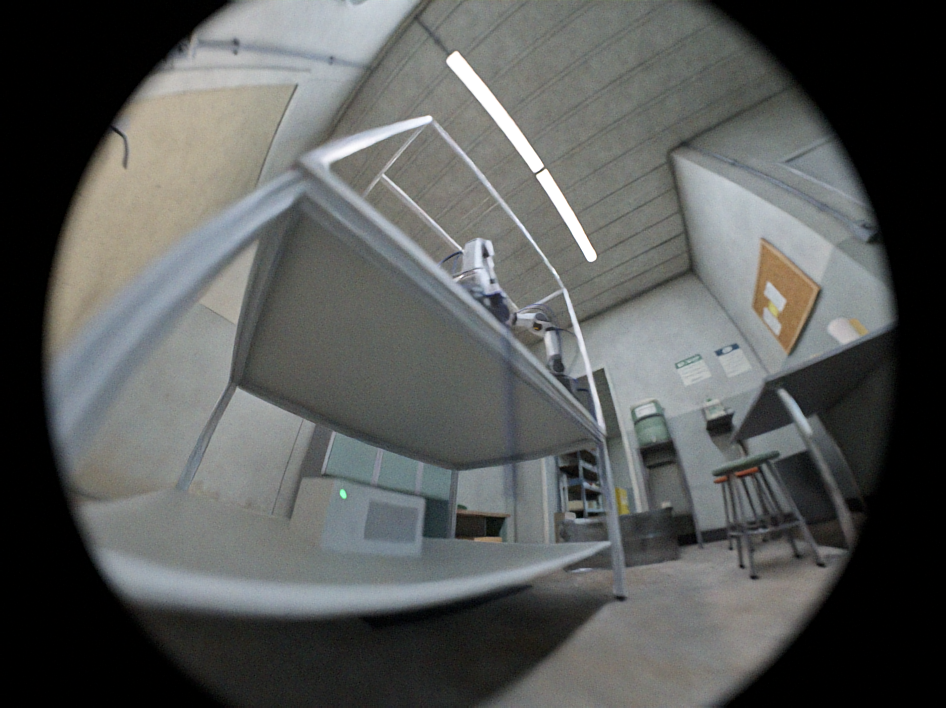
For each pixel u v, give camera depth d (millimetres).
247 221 203
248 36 435
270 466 1223
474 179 2141
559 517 3209
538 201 2274
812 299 837
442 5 1002
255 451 1188
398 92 1509
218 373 1158
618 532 814
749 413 911
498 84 1458
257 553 236
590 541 1344
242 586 133
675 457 1955
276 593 144
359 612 539
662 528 1255
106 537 93
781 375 638
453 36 1179
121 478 614
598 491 4551
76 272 391
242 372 778
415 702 227
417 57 1297
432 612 627
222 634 252
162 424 841
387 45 1178
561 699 232
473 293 535
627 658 314
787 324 1145
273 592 144
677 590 631
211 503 507
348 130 1731
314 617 447
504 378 707
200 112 522
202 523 272
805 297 894
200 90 454
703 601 480
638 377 2610
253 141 946
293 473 1313
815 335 908
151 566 95
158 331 134
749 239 1238
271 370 754
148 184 518
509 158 1949
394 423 1042
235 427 1145
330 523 427
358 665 299
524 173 2060
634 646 353
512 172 2062
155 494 315
